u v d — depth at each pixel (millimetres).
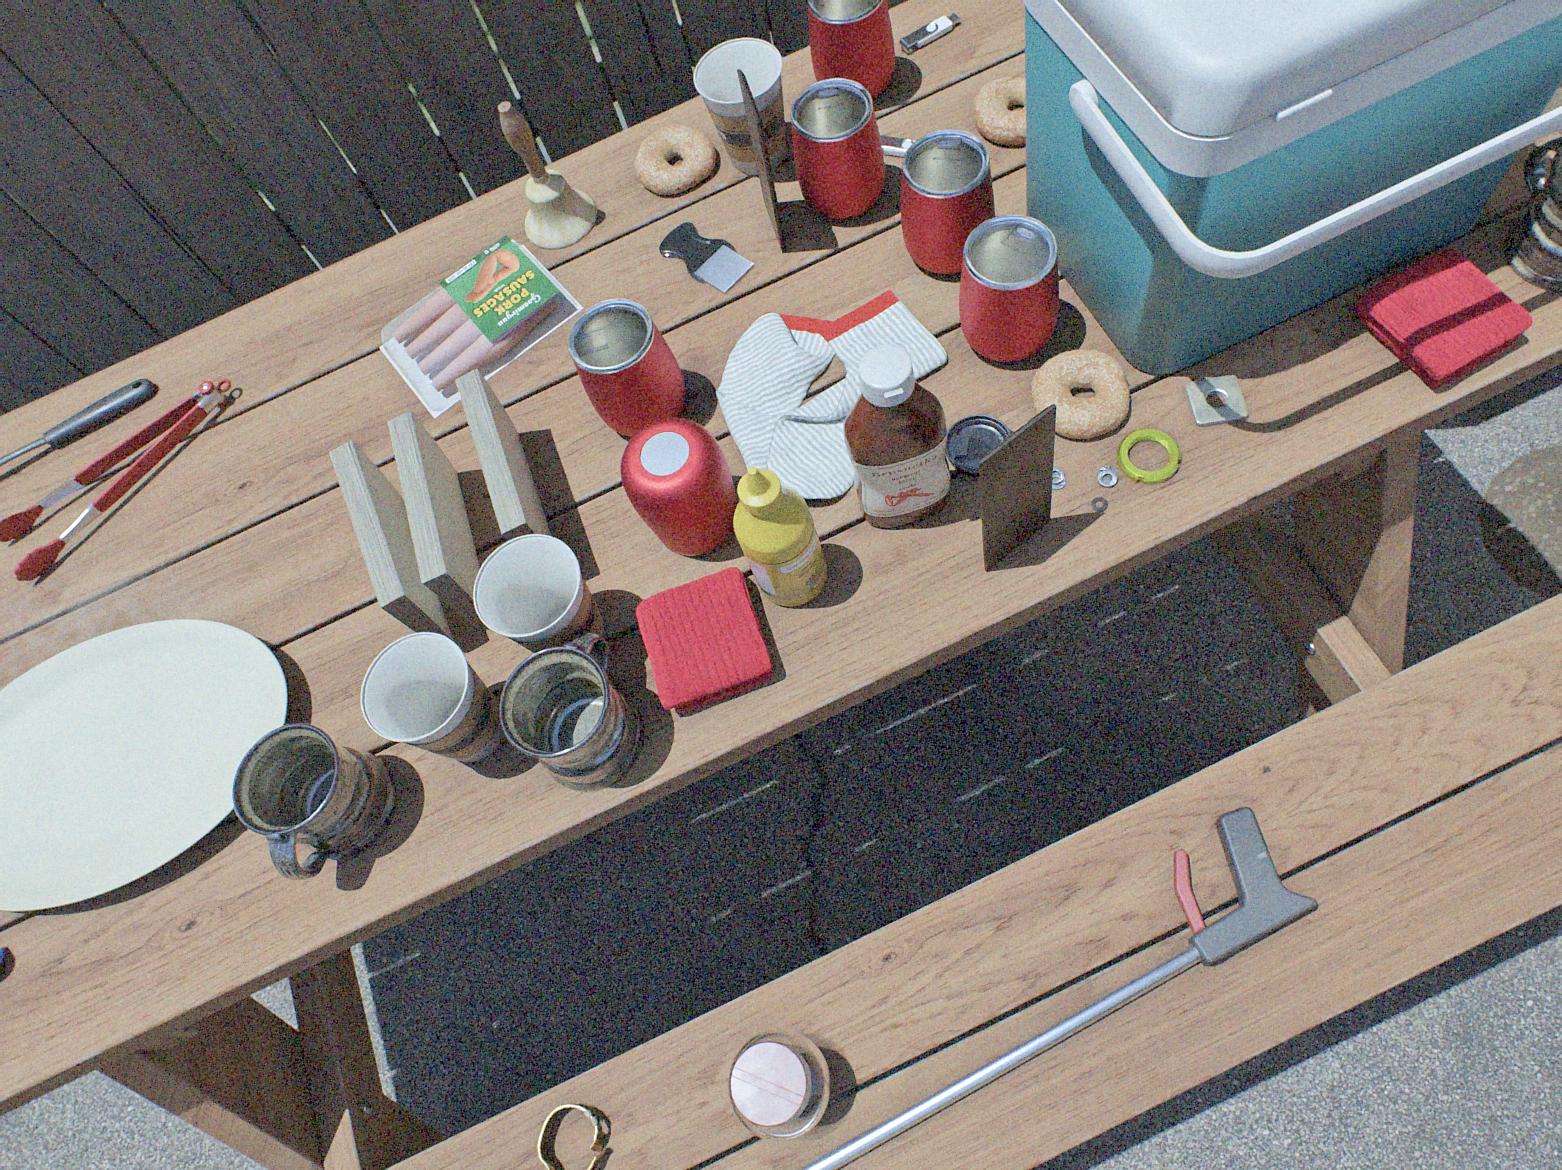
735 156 1170
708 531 961
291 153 1748
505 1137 1119
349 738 983
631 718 915
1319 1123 1371
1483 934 1051
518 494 942
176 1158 1584
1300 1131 1371
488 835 923
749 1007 1134
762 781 1678
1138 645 1671
